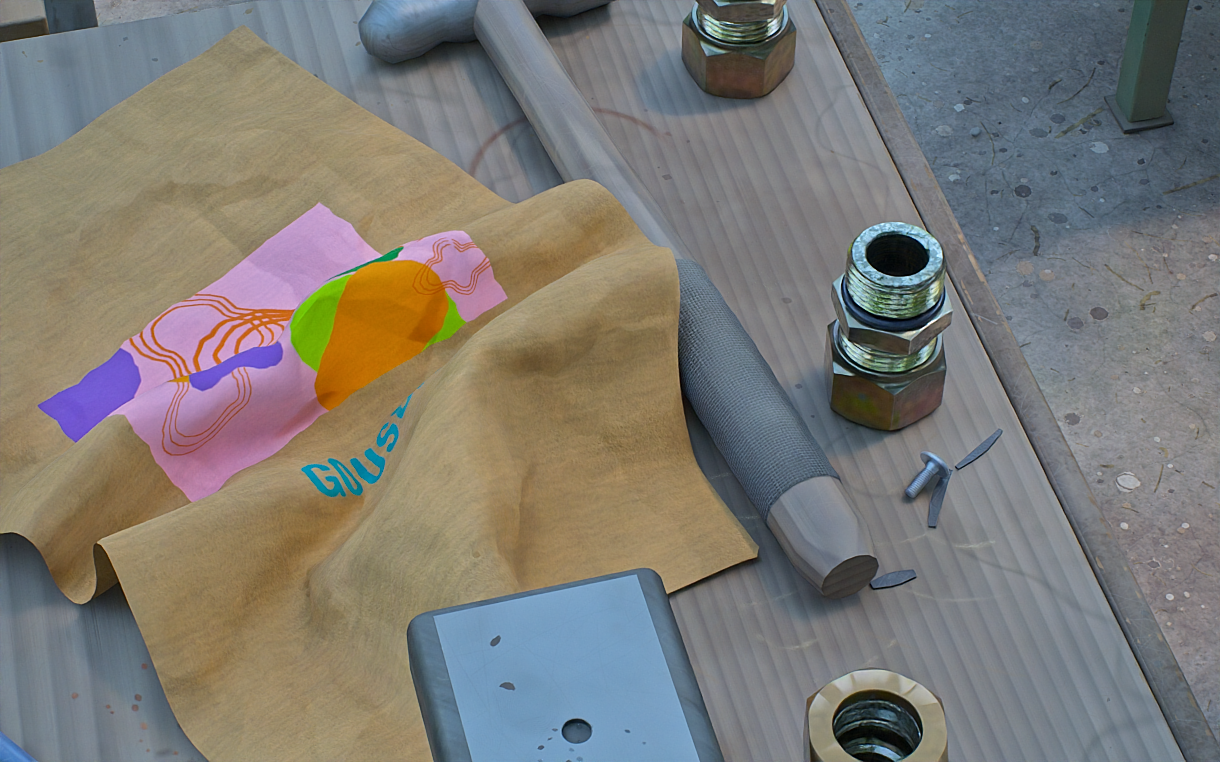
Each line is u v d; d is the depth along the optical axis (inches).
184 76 36.05
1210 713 68.03
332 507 30.47
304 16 37.04
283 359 30.80
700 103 35.79
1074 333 77.18
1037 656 29.50
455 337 32.11
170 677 28.65
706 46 35.36
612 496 30.72
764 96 35.89
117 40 36.69
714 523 30.61
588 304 30.48
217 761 28.28
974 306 33.22
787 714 28.97
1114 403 75.32
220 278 33.34
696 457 31.50
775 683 29.25
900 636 29.69
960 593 30.10
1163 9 79.62
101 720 28.92
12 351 32.03
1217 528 72.20
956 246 33.94
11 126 35.48
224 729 28.60
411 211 34.18
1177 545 71.79
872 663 29.44
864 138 35.31
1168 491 73.09
